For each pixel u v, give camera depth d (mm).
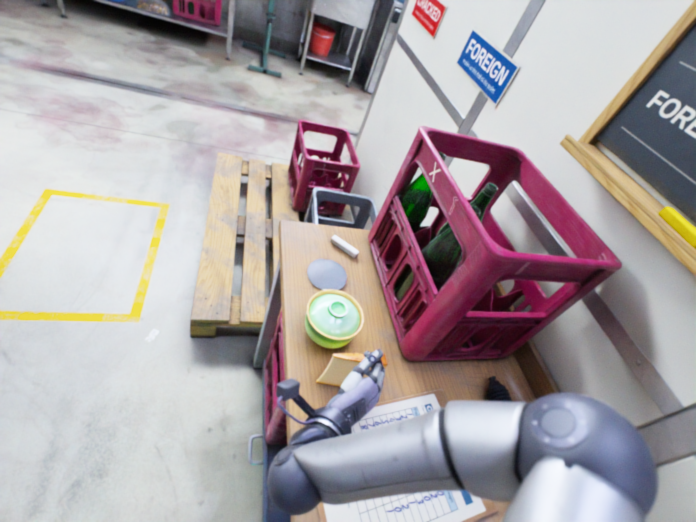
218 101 2881
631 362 668
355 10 3420
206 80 3057
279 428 1051
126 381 1308
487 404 310
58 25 2907
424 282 737
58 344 1321
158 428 1241
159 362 1389
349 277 908
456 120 1271
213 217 1802
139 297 1542
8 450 1082
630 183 665
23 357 1259
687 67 611
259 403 1401
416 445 321
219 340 1525
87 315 1423
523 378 861
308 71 3926
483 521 616
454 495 626
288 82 3561
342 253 960
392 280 872
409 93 1644
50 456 1103
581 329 767
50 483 1062
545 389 808
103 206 1813
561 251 828
